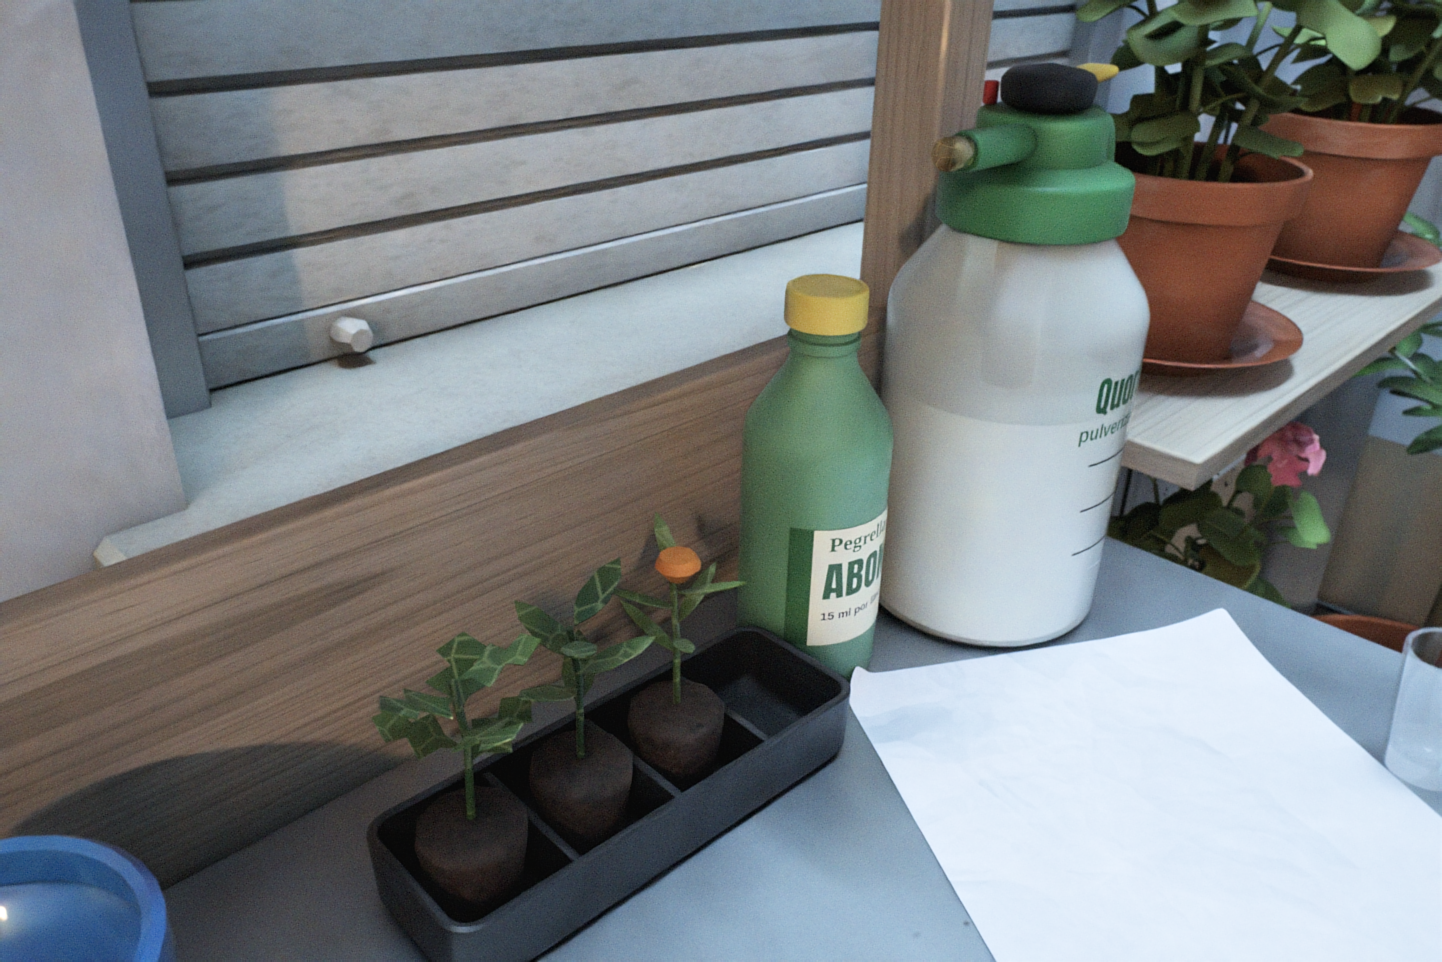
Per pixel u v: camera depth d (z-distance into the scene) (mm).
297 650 451
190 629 415
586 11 696
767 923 417
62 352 436
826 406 479
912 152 629
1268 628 597
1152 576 640
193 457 538
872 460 487
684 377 571
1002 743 508
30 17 392
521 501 510
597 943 408
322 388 616
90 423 452
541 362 657
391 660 488
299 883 429
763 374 603
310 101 593
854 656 535
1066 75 485
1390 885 440
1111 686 548
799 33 847
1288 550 1656
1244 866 447
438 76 641
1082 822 466
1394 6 908
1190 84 754
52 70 402
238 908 418
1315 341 861
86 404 448
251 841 467
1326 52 965
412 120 638
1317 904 431
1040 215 486
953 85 612
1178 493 1047
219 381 607
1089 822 466
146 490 477
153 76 537
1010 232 493
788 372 488
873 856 448
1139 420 720
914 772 490
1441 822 472
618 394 549
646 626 450
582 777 419
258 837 469
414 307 678
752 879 436
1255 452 871
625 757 431
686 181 805
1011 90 495
